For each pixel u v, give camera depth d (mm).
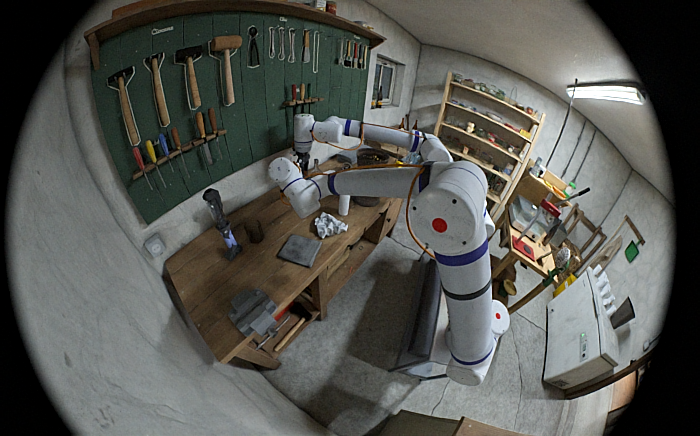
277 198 1122
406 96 2142
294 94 845
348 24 706
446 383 1063
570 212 1413
